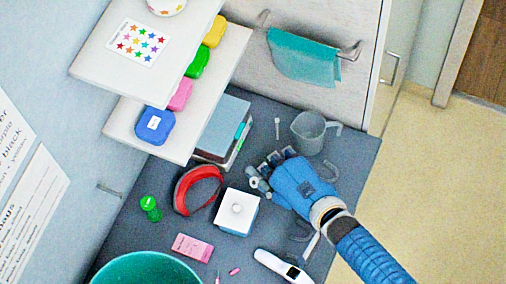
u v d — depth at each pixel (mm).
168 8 1428
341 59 1744
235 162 2013
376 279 1465
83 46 1439
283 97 2056
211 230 1936
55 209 1581
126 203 1980
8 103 1249
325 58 1635
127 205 1978
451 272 2629
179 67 1405
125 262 1699
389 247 2684
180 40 1430
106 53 1428
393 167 2815
